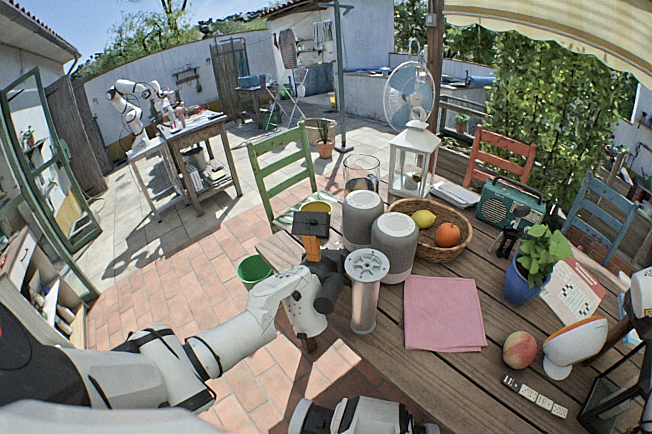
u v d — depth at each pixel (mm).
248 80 3820
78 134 2332
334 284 444
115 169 3800
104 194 2966
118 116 3729
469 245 715
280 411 987
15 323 60
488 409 361
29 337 65
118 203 2655
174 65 4023
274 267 702
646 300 134
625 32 316
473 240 730
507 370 415
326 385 1086
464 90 3072
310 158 1347
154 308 1434
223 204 2347
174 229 2104
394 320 557
